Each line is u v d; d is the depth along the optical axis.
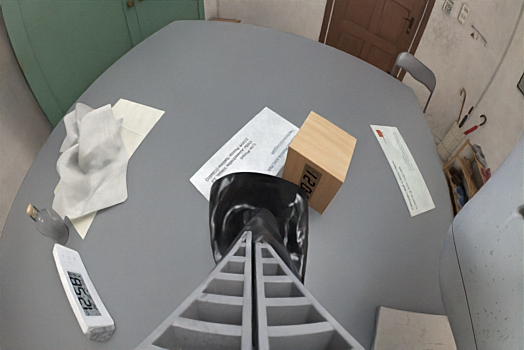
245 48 0.551
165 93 0.405
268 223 0.123
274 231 0.120
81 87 0.468
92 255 0.200
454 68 1.130
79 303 0.123
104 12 0.425
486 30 0.566
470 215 0.069
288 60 0.525
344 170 0.217
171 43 0.579
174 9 0.806
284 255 0.092
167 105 0.381
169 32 0.655
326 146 0.234
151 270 0.211
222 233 0.244
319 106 0.414
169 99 0.392
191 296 0.056
